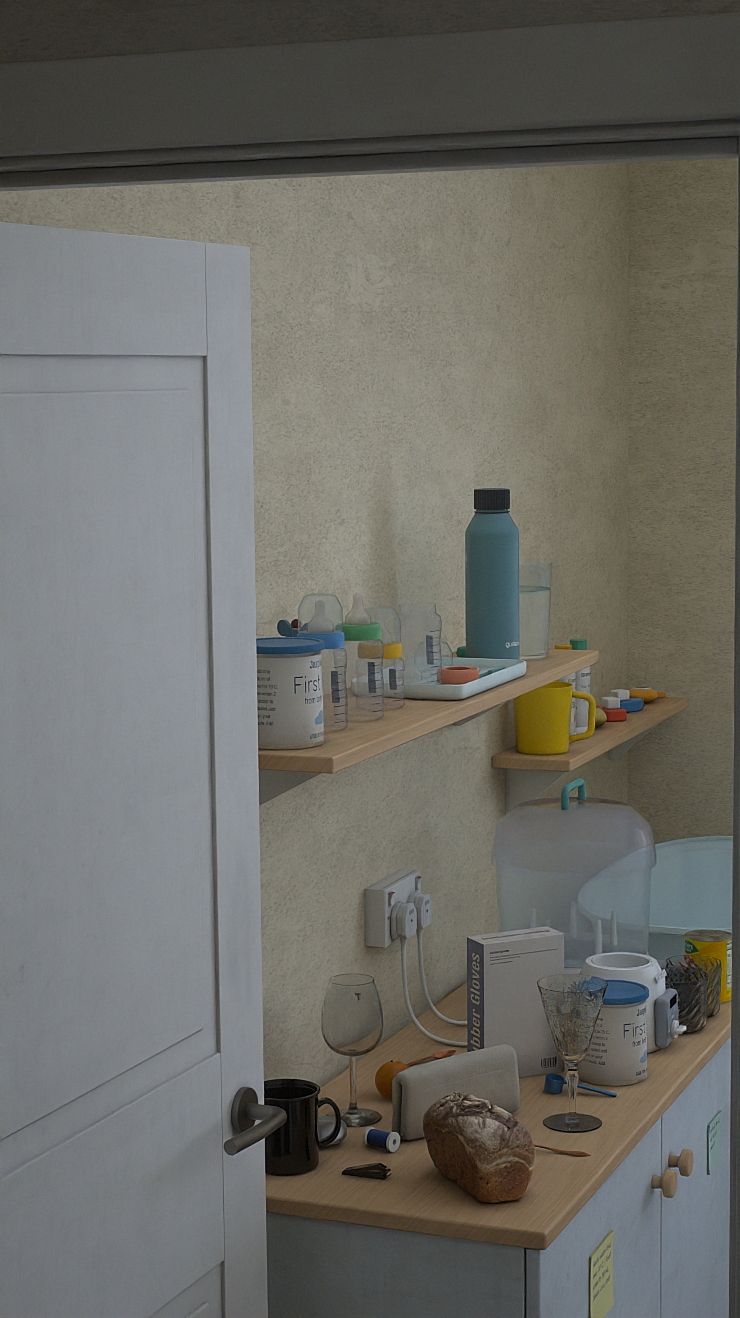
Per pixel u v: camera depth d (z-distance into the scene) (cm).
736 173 449.7
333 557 325.4
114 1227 236.5
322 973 327.0
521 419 400.8
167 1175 246.4
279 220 304.5
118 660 232.9
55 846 223.3
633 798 472.3
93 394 226.5
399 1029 356.2
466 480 375.7
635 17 141.9
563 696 391.2
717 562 460.1
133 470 234.1
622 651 465.5
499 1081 306.7
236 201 292.2
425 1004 366.5
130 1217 239.4
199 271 245.0
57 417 220.6
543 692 389.9
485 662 345.2
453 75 145.3
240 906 259.6
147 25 154.3
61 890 224.6
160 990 243.6
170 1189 247.1
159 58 152.7
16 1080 218.5
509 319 392.9
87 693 227.6
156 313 237.0
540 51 143.0
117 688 232.9
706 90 139.4
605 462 449.5
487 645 347.6
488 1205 275.7
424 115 146.3
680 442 460.1
